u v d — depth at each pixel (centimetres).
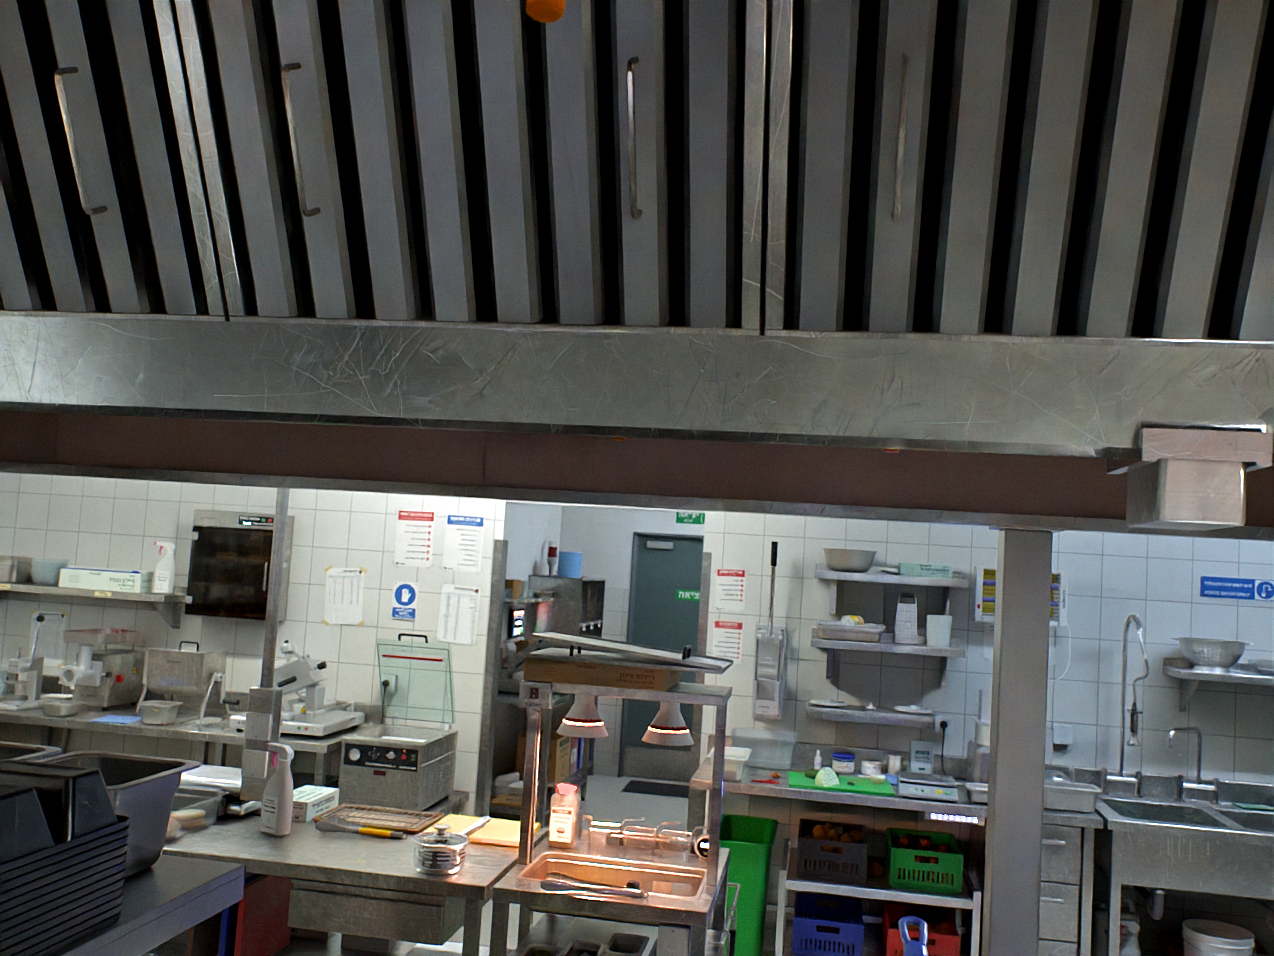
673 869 340.7
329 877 316.5
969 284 91.0
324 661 530.6
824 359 95.1
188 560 607.2
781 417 97.9
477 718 572.4
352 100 94.1
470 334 100.1
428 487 267.5
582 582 869.2
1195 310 88.6
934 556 540.3
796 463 257.6
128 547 614.0
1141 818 497.7
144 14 94.6
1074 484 246.8
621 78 89.5
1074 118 84.7
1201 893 500.6
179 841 333.9
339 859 325.6
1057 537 531.3
